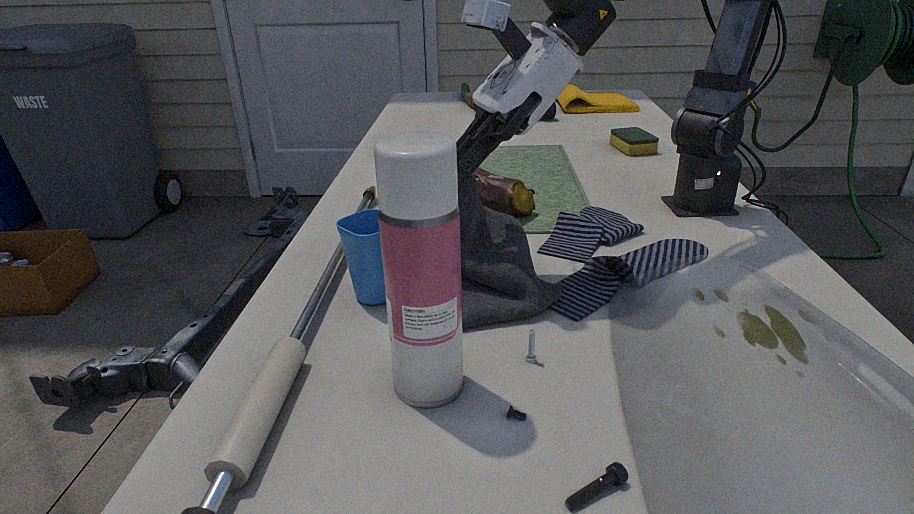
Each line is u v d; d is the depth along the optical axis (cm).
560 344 60.7
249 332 64.1
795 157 277.9
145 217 270.5
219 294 216.1
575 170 108.6
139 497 44.7
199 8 262.8
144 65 276.3
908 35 218.6
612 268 72.0
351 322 65.4
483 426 50.5
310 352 60.6
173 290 219.6
